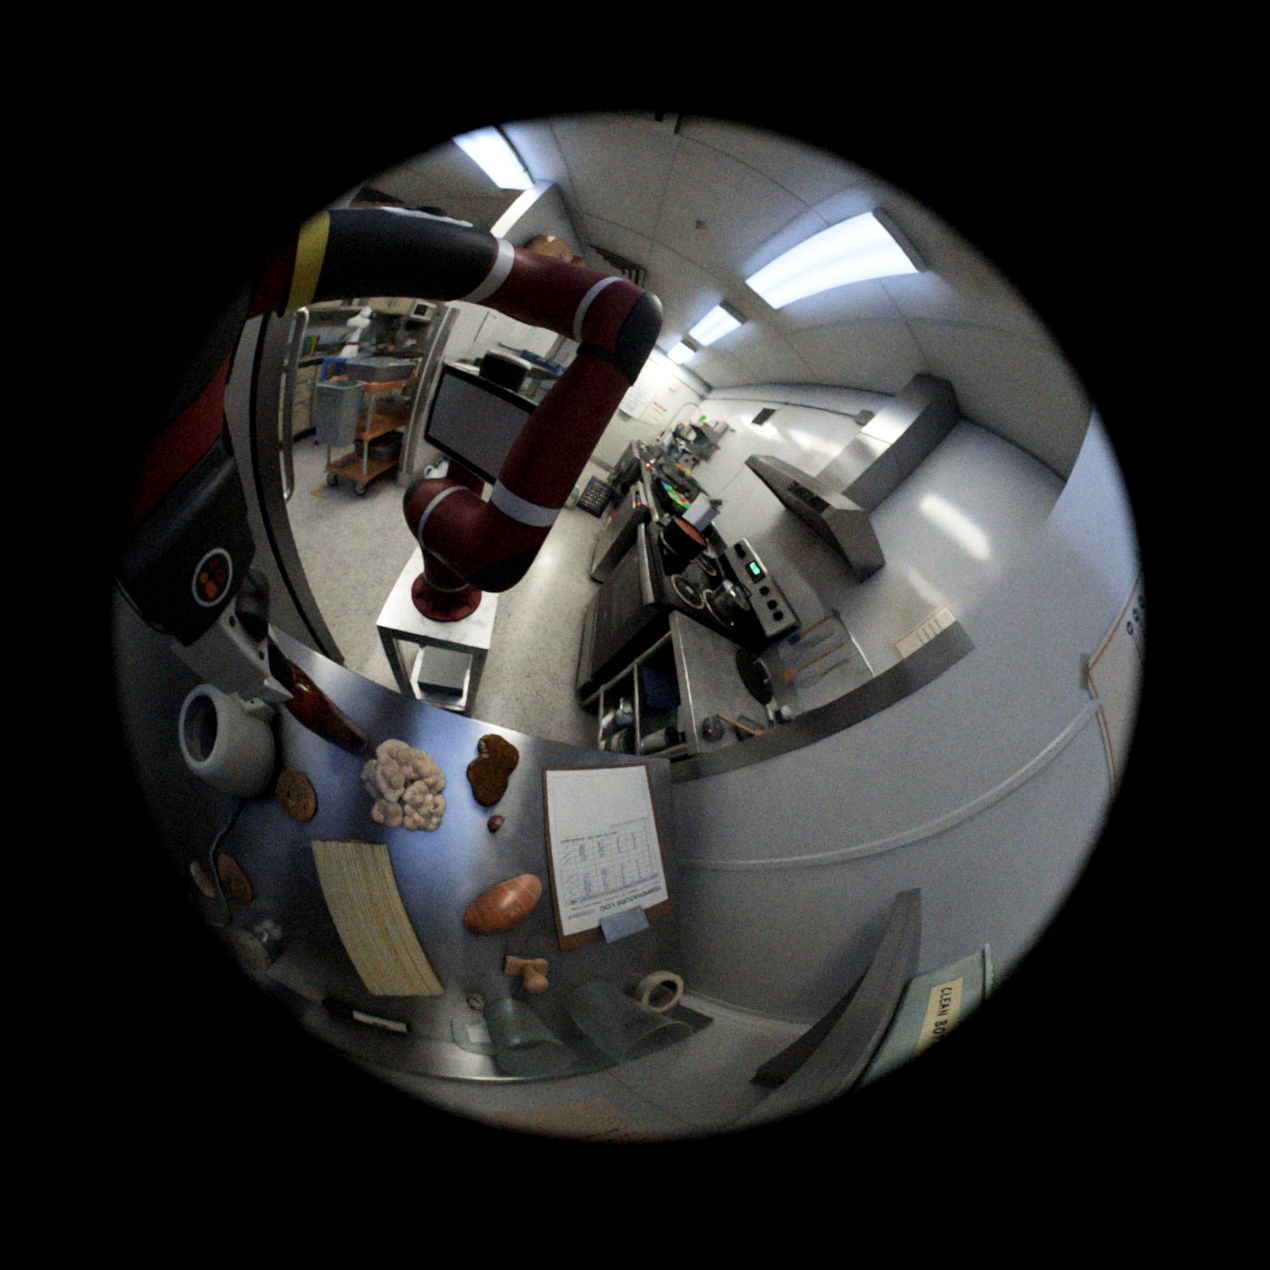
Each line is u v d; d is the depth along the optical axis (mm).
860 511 599
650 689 1035
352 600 932
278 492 143
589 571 2325
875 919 98
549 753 396
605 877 302
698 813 456
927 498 563
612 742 1036
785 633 1073
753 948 194
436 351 799
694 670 775
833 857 211
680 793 522
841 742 293
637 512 1781
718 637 1010
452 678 910
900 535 686
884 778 212
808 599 1052
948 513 476
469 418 301
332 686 229
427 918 136
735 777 429
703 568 1416
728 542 1746
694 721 640
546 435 235
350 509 1116
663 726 967
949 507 469
